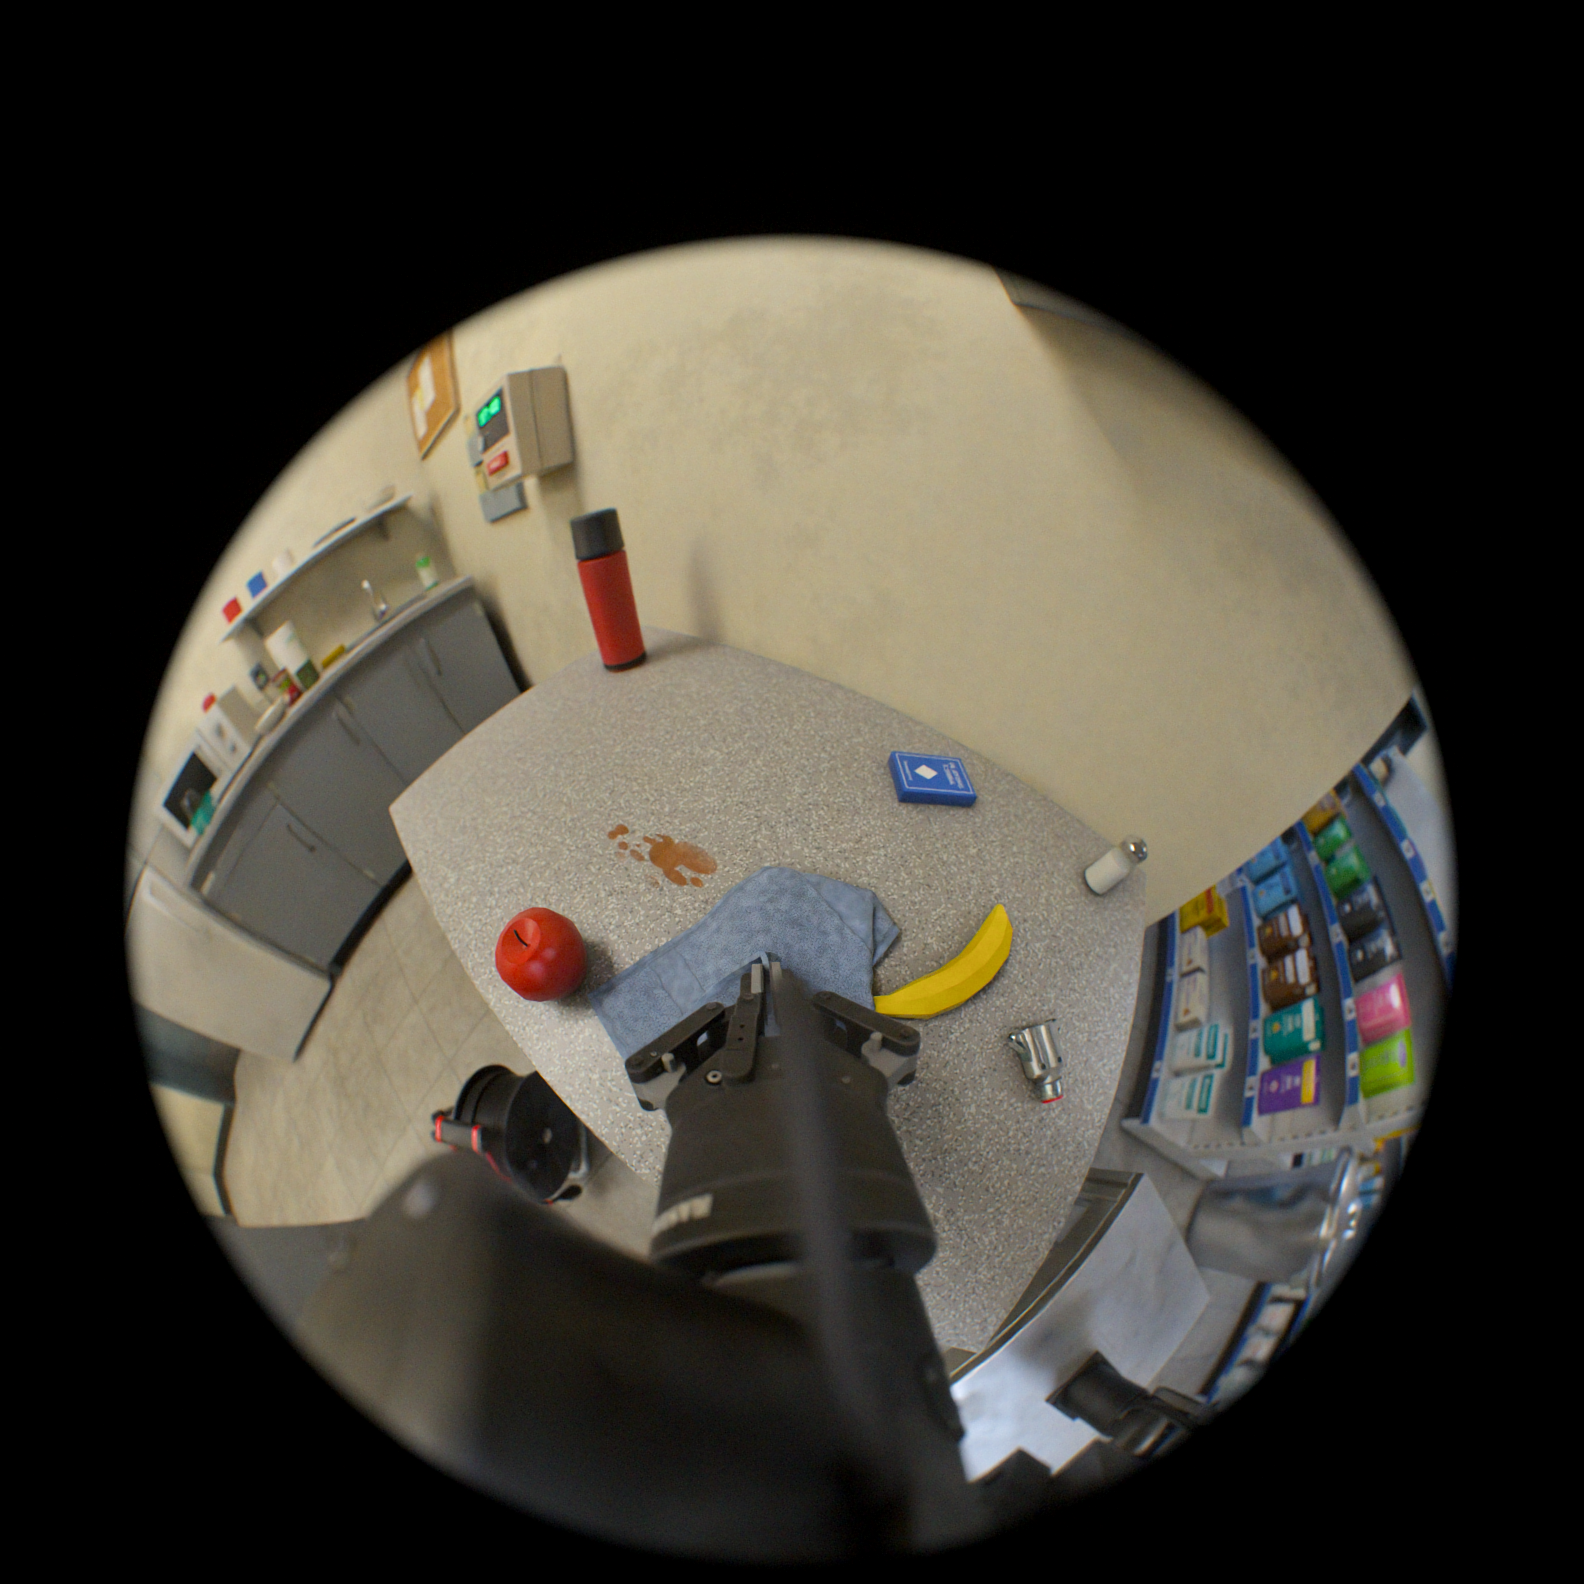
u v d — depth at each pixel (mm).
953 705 431
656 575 503
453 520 525
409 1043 821
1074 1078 258
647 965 287
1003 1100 251
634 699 462
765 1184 63
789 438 225
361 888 872
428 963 961
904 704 477
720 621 531
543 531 492
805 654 503
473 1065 835
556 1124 688
